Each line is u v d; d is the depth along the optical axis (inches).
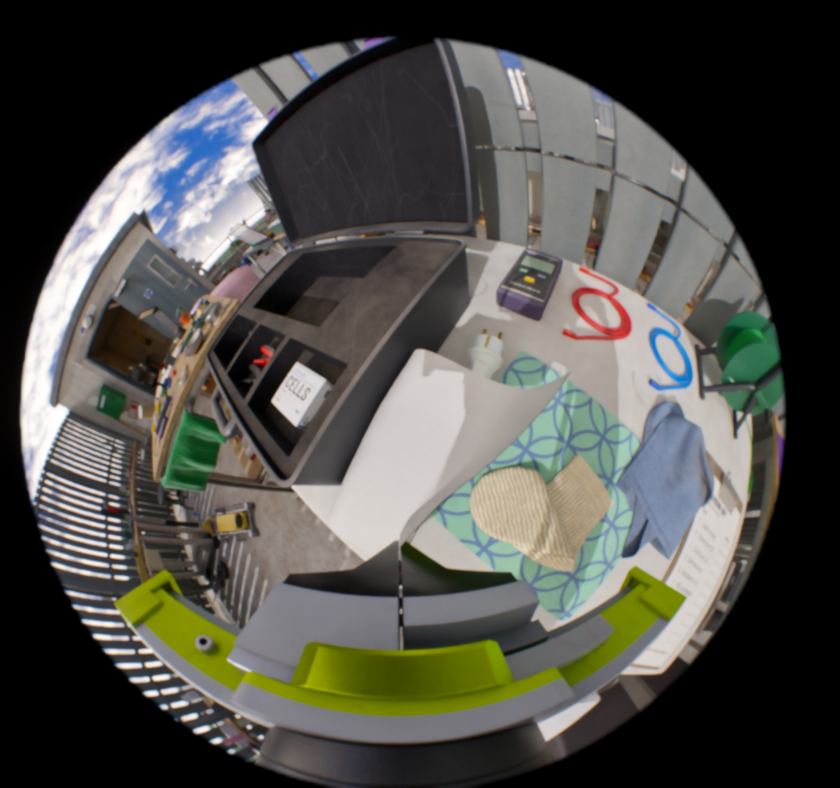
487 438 5.76
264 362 11.12
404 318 7.00
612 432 6.74
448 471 6.78
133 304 38.00
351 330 7.88
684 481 3.68
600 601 4.38
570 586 5.31
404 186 7.45
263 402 9.61
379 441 7.68
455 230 7.76
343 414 7.00
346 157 6.45
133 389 55.45
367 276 8.97
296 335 9.11
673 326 6.03
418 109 2.65
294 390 8.56
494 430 5.68
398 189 7.76
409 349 8.41
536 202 40.53
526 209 9.13
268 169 7.73
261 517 46.23
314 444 6.41
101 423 37.19
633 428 6.41
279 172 8.29
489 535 7.36
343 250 11.60
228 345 14.99
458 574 2.38
